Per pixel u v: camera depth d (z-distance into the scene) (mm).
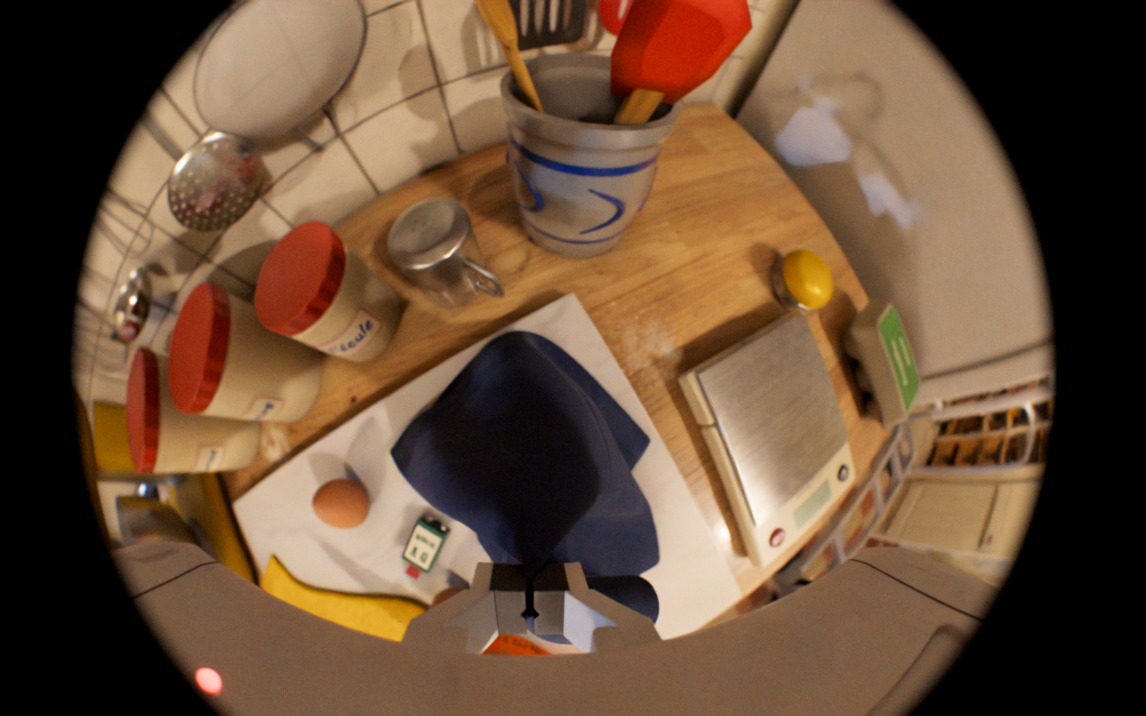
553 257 292
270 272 155
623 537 219
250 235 204
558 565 80
